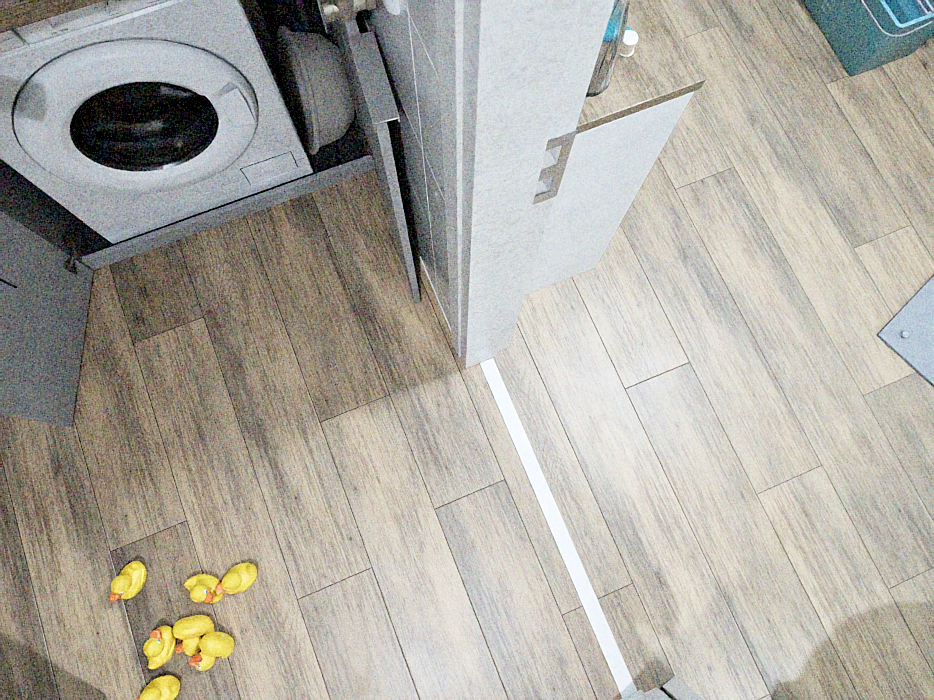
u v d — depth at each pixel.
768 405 1.742
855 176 1.913
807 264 1.843
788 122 1.952
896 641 1.605
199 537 1.633
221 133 1.517
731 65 1.997
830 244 1.859
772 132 1.943
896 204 1.893
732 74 1.989
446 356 1.758
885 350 1.785
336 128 1.740
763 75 1.990
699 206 1.880
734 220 1.871
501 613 1.603
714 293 1.816
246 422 1.705
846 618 1.616
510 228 0.929
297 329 1.769
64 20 1.124
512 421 1.716
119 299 1.780
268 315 1.777
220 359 1.745
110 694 1.544
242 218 1.844
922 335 1.785
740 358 1.772
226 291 1.791
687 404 1.739
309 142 1.868
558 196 1.240
